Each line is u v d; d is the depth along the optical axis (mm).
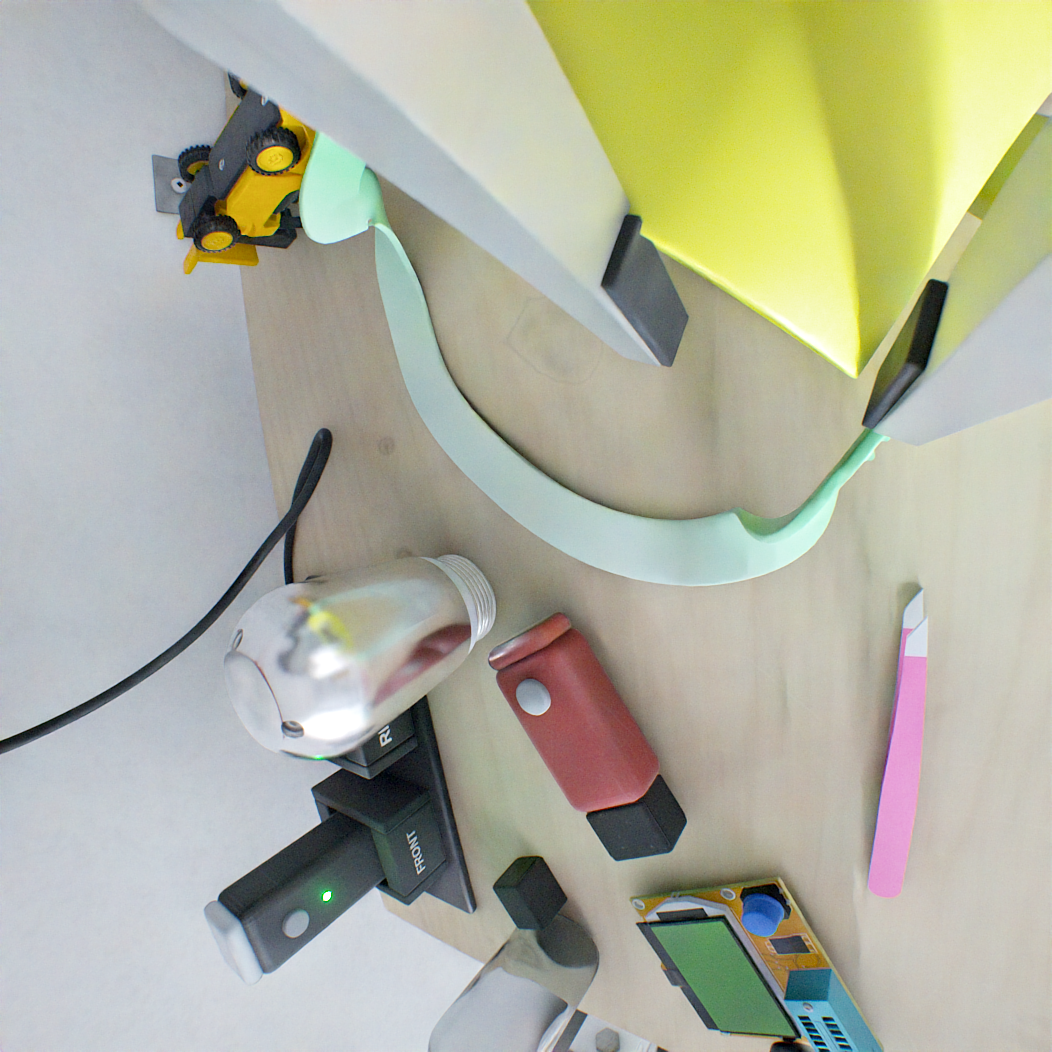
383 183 181
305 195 137
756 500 134
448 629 159
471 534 189
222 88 247
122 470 215
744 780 149
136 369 220
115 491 212
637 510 153
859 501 120
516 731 196
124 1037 190
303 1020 258
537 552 175
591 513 157
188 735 231
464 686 206
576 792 156
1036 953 111
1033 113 53
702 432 138
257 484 272
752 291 56
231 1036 225
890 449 114
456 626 162
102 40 199
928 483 111
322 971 273
